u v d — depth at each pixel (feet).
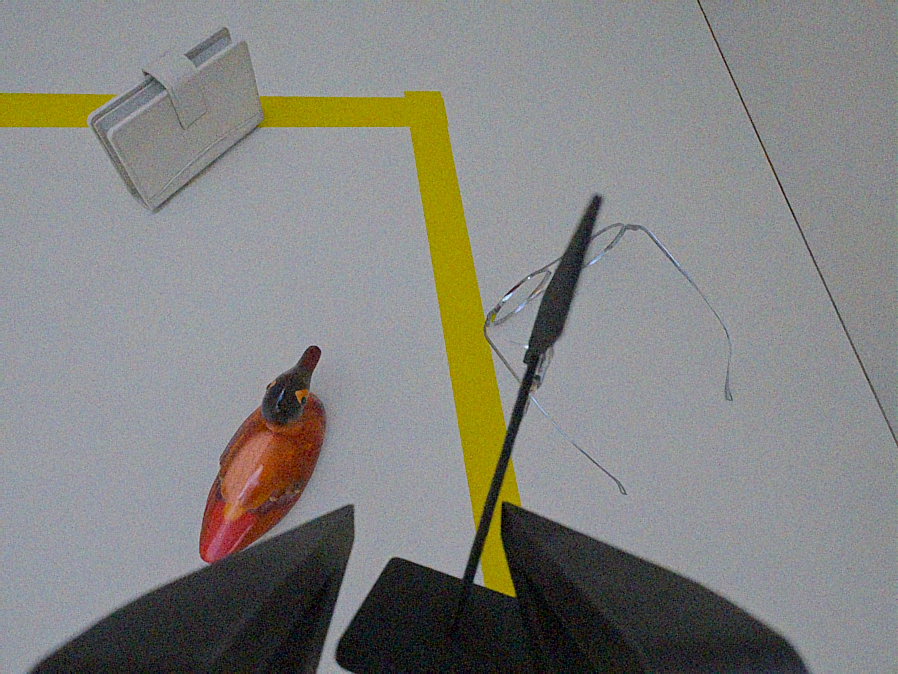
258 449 0.960
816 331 1.415
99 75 1.352
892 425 1.334
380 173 1.380
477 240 1.351
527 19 1.693
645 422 1.237
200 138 1.210
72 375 1.073
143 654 0.215
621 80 1.658
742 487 1.215
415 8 1.630
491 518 0.437
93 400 1.062
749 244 1.491
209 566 0.304
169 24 1.451
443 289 1.281
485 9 1.679
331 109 1.431
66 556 0.957
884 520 1.242
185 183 1.277
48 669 0.205
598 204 0.300
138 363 1.103
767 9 1.594
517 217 1.398
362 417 1.135
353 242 1.291
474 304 1.279
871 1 1.301
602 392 1.248
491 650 0.426
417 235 1.328
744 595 1.125
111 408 1.062
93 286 1.148
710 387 1.300
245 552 0.328
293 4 1.553
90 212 1.210
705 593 0.268
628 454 1.201
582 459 1.179
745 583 1.135
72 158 1.254
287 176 1.331
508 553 0.433
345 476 1.085
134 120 1.037
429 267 1.299
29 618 0.916
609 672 0.247
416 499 1.090
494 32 1.647
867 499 1.255
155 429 1.060
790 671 0.214
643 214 1.471
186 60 1.070
